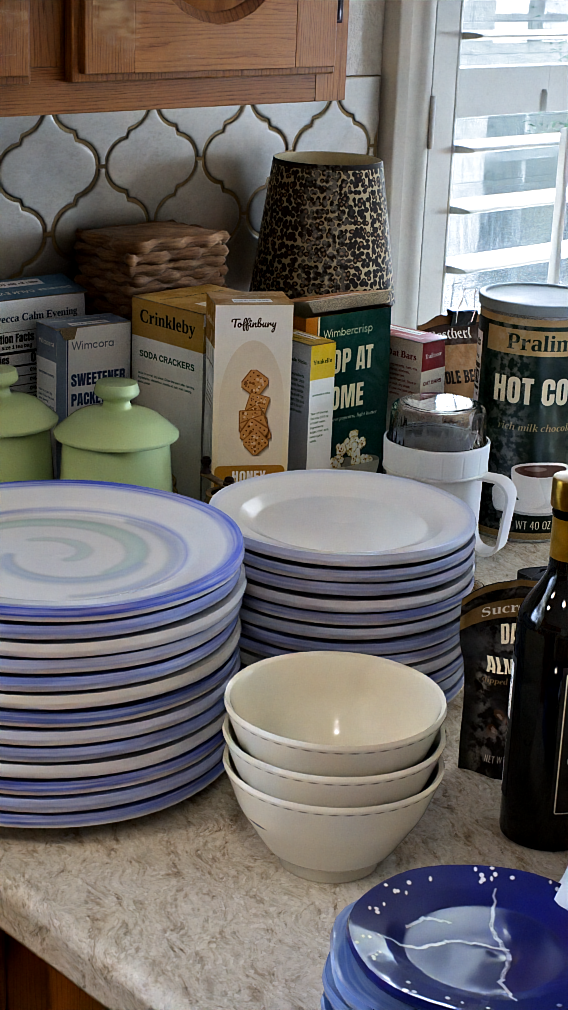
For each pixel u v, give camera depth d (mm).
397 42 2046
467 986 922
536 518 1762
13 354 1731
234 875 1127
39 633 1097
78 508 1313
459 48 2100
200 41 1463
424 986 911
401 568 1284
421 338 1793
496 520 1773
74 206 1810
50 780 1138
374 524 1377
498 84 2172
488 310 1729
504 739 1259
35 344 1745
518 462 1745
